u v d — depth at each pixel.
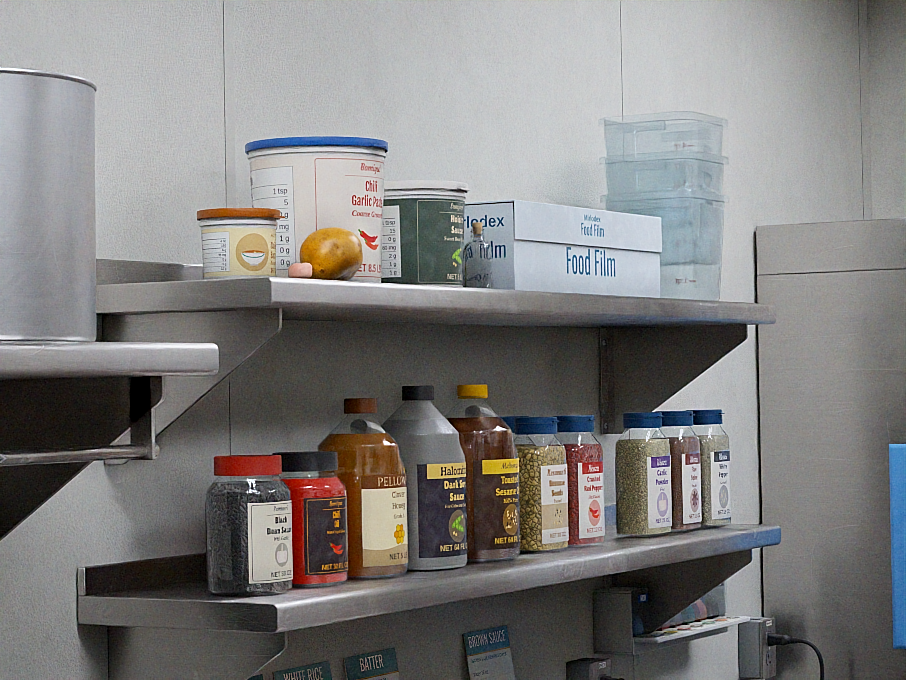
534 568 3.253
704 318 3.772
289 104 3.298
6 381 2.613
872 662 4.578
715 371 4.542
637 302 3.559
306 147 2.986
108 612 2.839
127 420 2.526
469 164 3.734
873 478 4.580
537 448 3.437
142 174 3.004
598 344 4.110
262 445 3.219
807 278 4.654
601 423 4.103
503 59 3.840
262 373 3.224
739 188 4.667
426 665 3.579
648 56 4.319
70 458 2.404
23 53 2.809
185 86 3.088
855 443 4.600
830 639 4.622
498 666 3.746
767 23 4.817
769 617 4.688
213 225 2.856
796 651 4.658
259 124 3.233
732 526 3.991
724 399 4.575
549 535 3.439
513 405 3.838
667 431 4.346
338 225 2.994
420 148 3.604
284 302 2.743
